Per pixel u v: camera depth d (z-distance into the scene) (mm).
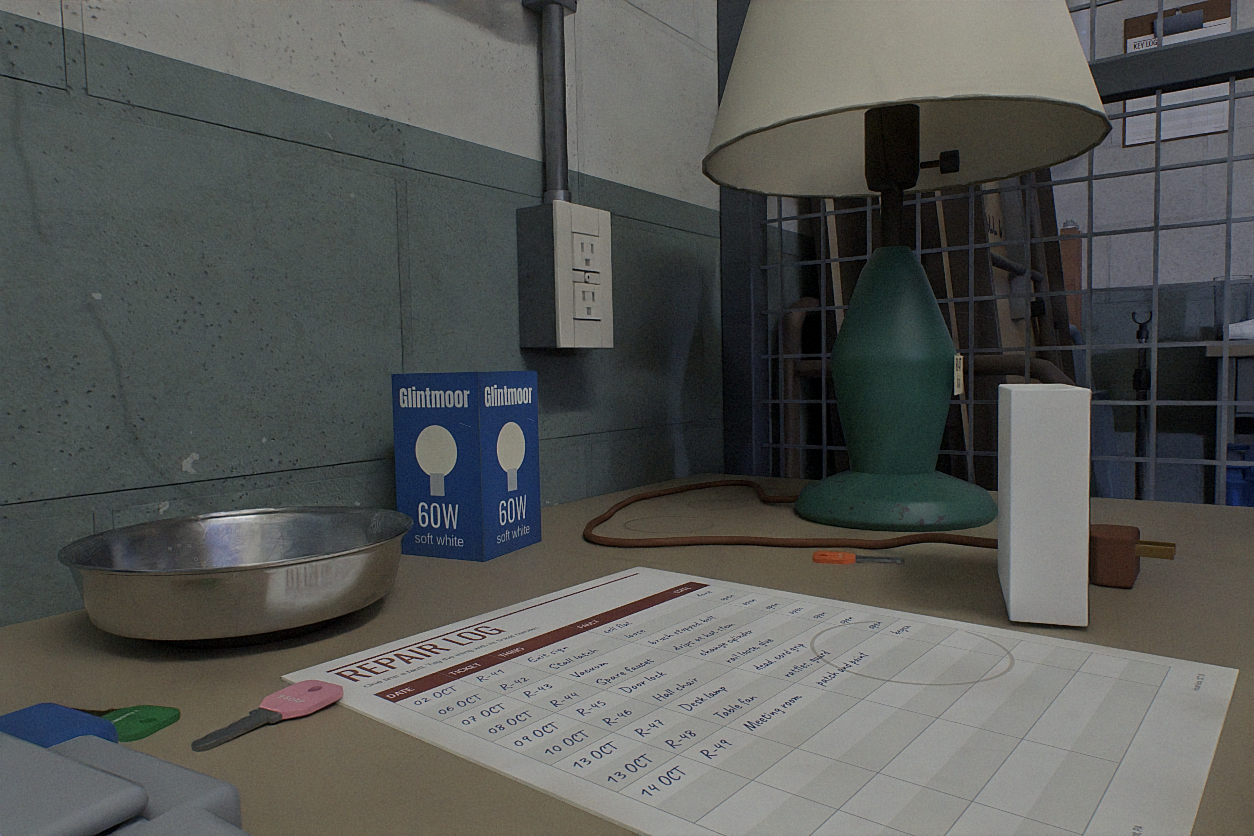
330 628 383
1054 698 283
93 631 387
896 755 244
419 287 605
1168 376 2137
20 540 409
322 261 540
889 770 235
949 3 501
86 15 428
